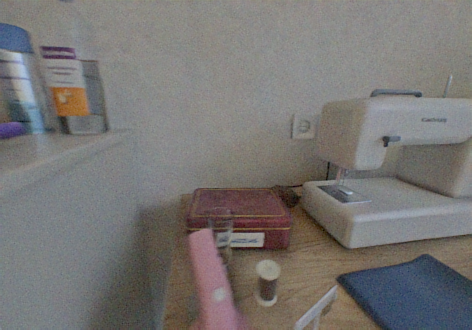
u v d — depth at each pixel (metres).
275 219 0.341
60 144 0.298
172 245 0.652
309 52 0.546
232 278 0.301
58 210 0.243
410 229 0.358
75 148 0.273
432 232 0.371
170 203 0.607
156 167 0.567
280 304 0.262
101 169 0.356
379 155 0.339
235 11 0.487
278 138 0.605
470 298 0.262
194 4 0.468
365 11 0.539
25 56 0.359
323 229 0.423
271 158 0.621
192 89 0.523
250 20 0.498
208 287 0.184
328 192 0.417
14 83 0.356
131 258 0.494
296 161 0.639
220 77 0.526
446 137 0.357
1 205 0.173
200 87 0.524
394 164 0.711
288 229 0.347
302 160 0.642
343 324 0.239
